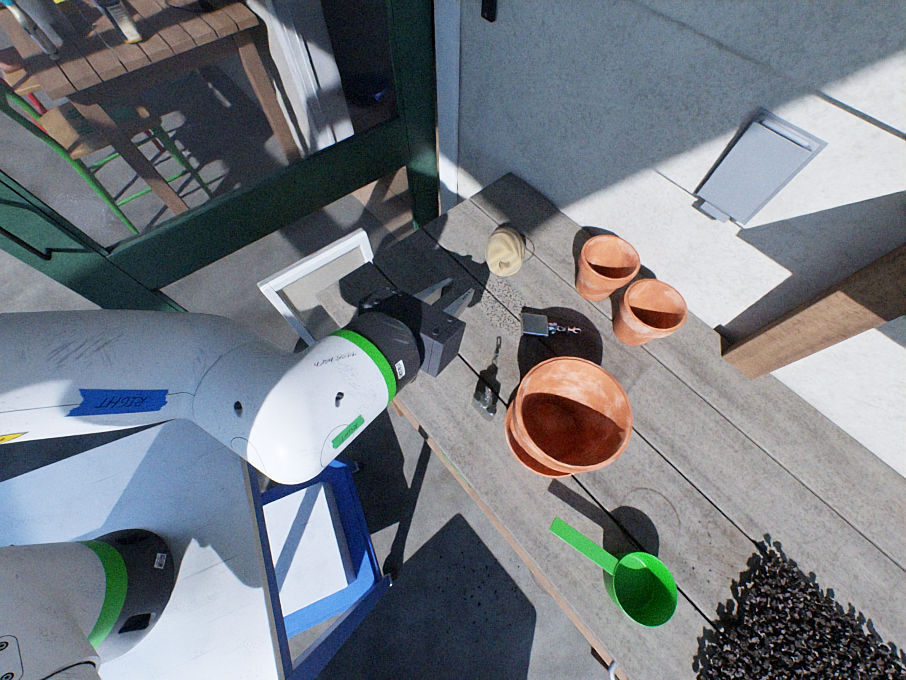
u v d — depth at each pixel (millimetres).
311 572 1019
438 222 804
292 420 294
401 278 740
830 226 482
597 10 544
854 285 455
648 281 630
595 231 807
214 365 317
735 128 499
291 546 1045
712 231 609
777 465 596
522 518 558
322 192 928
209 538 513
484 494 571
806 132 443
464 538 1344
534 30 633
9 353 222
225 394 305
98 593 398
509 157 863
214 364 318
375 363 363
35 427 239
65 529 516
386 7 712
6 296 1752
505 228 709
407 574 1294
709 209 568
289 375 316
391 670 1182
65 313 265
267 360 326
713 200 559
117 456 558
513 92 751
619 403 495
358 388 341
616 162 668
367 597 912
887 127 398
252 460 303
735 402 639
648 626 462
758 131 467
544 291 731
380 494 1403
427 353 444
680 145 563
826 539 551
